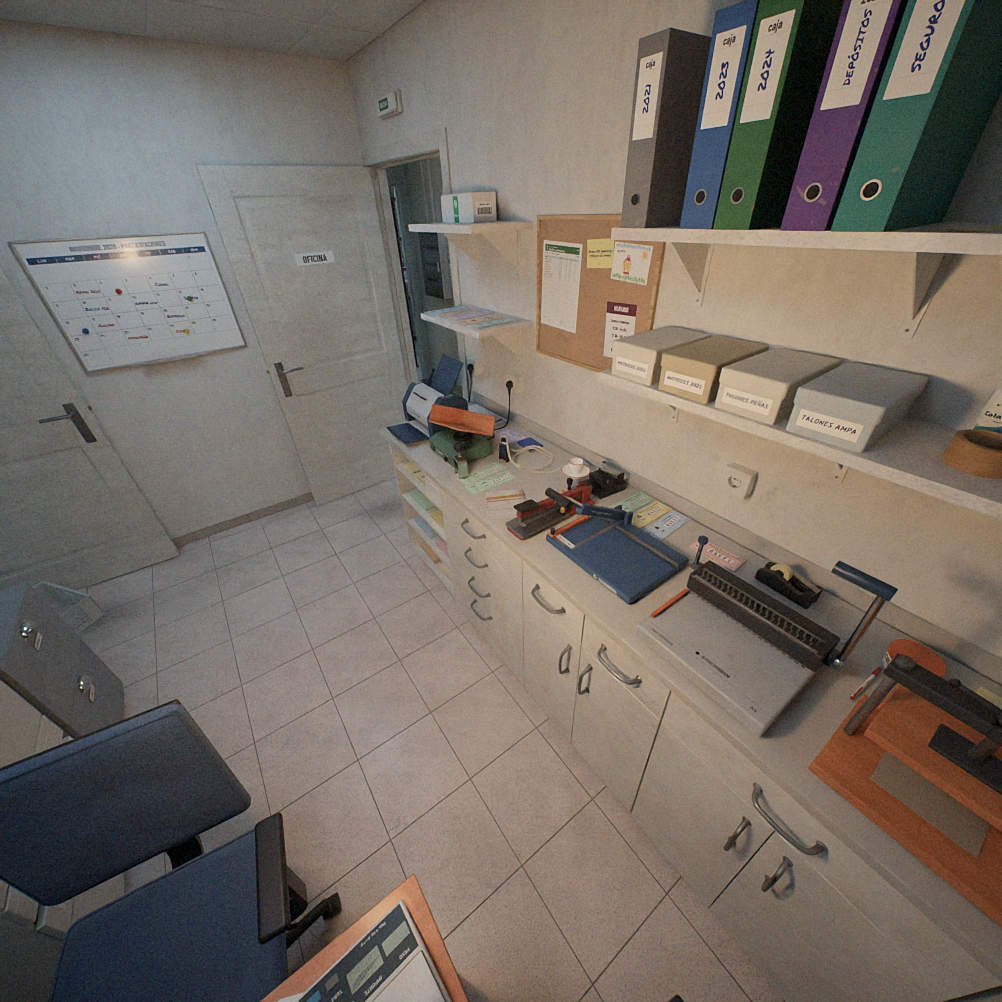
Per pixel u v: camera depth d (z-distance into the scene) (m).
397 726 1.853
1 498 2.222
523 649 1.749
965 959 0.684
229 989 0.924
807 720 0.924
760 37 0.704
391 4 1.695
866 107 0.638
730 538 1.417
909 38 0.581
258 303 2.472
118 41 1.865
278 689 2.017
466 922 1.338
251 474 2.992
